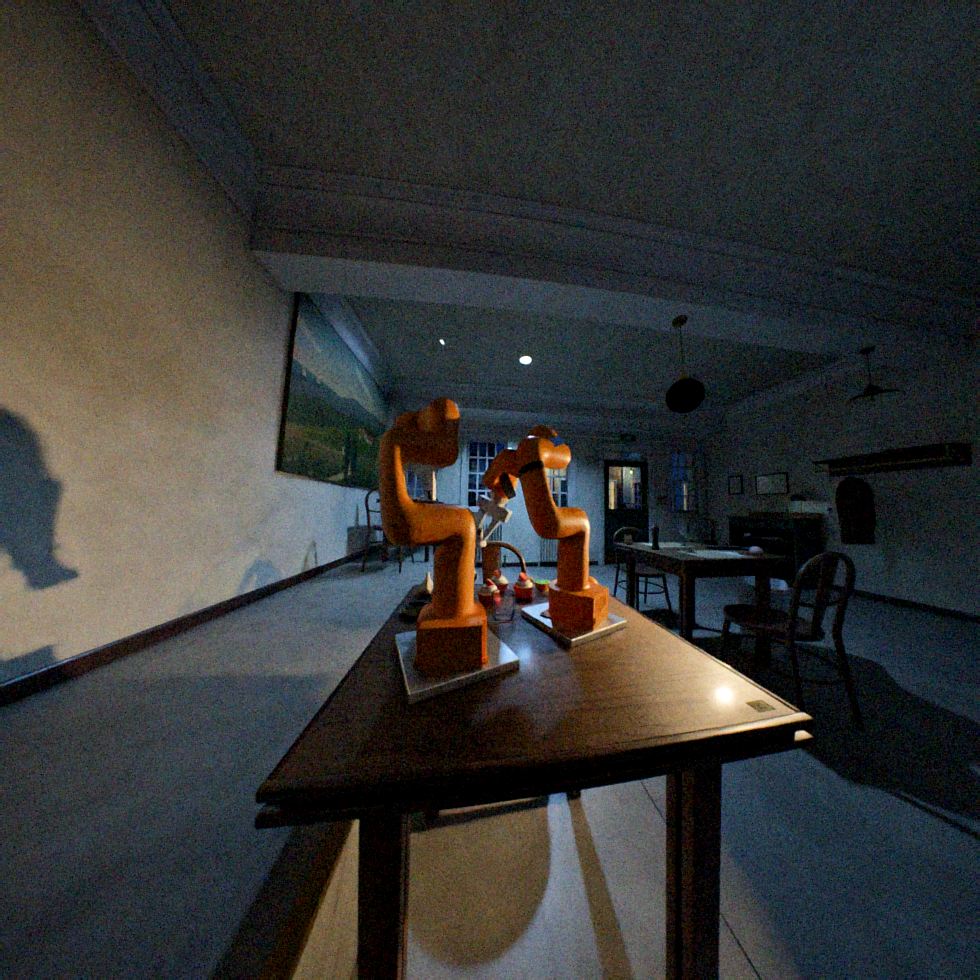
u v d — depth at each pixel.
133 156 0.927
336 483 2.565
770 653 1.526
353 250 1.530
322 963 0.380
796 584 1.044
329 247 1.513
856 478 2.734
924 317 2.101
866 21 0.872
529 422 4.630
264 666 0.941
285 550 1.863
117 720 0.664
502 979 0.478
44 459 0.761
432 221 1.558
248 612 1.408
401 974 0.307
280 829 0.455
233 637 1.134
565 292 1.764
